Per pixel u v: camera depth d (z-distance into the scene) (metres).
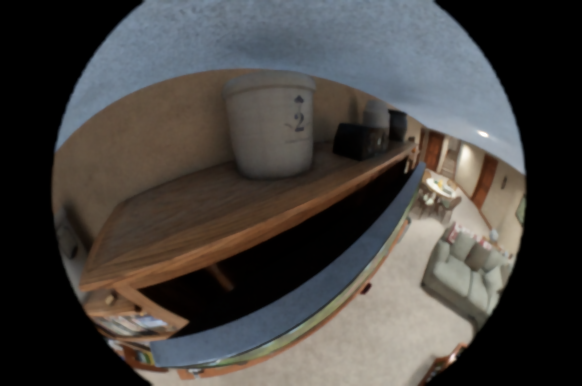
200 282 0.577
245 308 0.216
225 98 0.253
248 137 0.270
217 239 0.168
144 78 0.159
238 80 0.206
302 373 0.654
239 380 0.504
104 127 0.148
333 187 0.273
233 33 0.149
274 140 0.270
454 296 0.659
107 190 0.215
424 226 2.366
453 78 0.121
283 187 0.284
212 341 0.119
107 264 0.078
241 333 0.143
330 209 0.985
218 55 0.226
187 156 0.389
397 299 1.272
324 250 0.398
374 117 0.604
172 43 0.103
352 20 0.107
